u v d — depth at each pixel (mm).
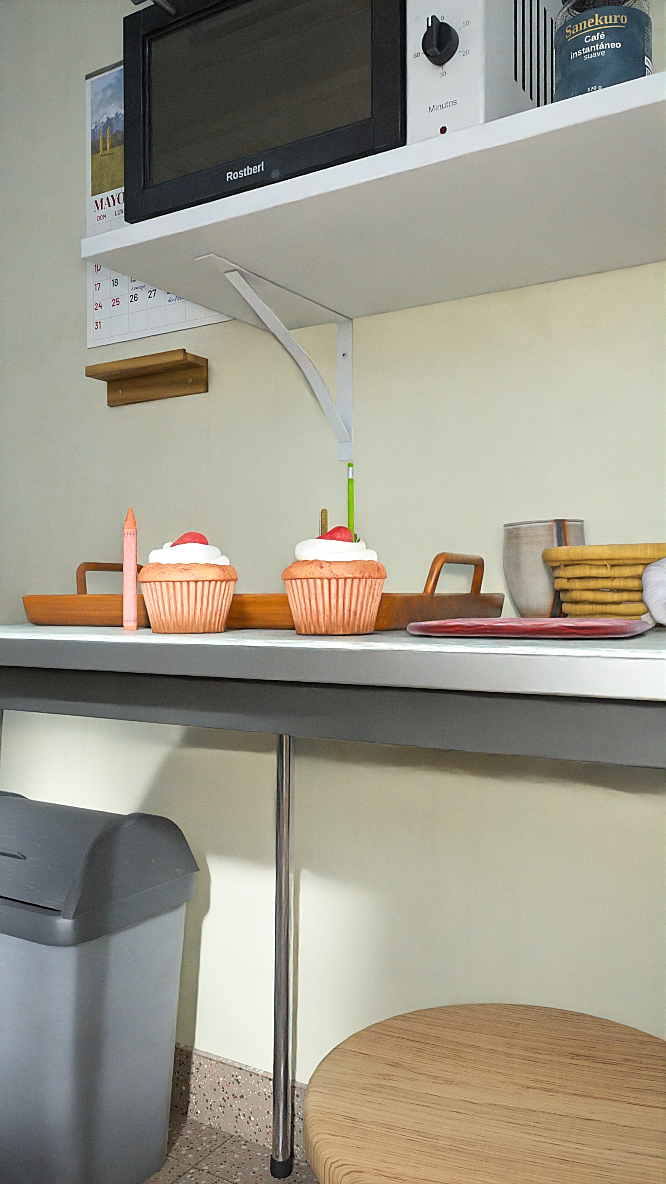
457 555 832
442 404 1214
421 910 1232
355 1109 615
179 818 1451
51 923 1136
